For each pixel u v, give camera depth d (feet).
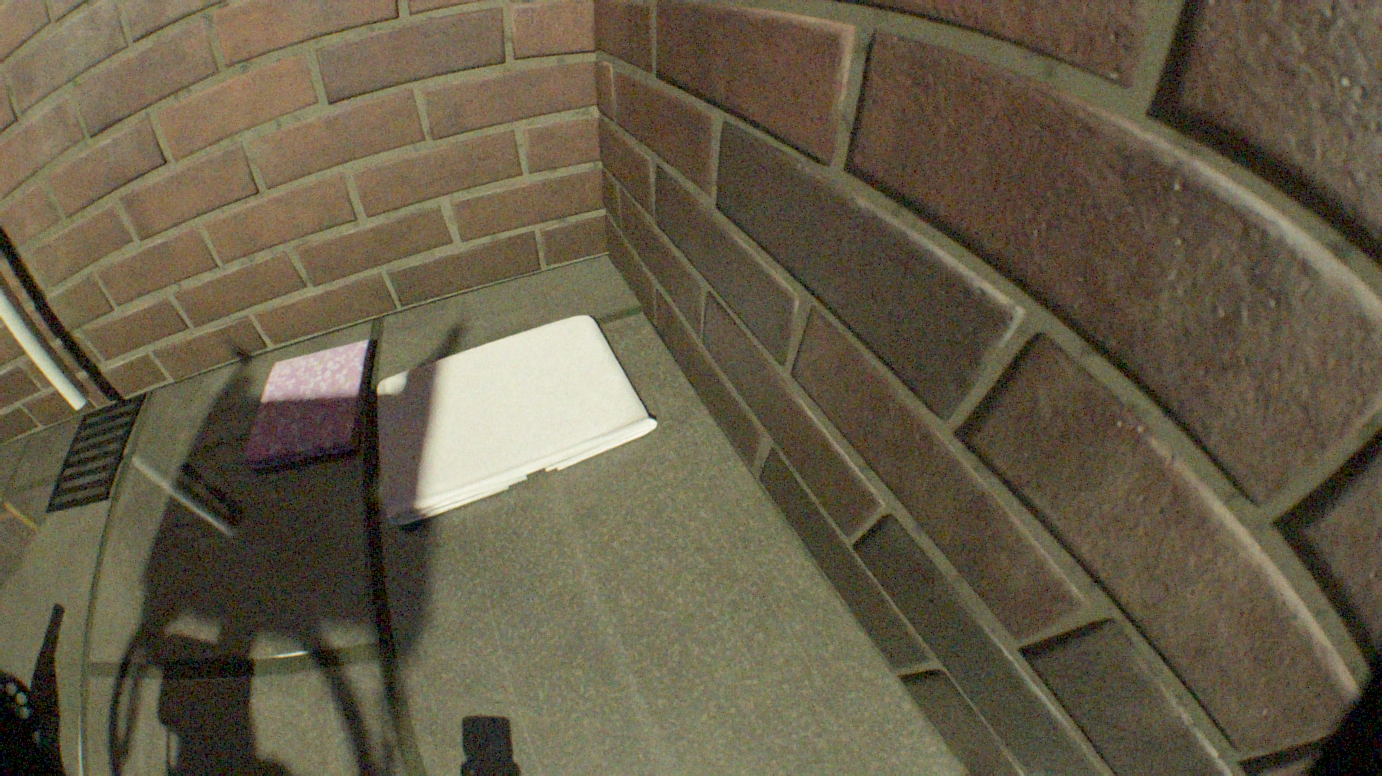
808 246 0.753
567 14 1.419
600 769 0.603
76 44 0.420
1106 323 0.316
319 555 0.899
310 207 1.329
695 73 0.931
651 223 1.496
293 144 1.172
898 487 0.676
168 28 0.669
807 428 0.906
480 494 1.134
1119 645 0.271
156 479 0.876
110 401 1.023
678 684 0.784
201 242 1.109
